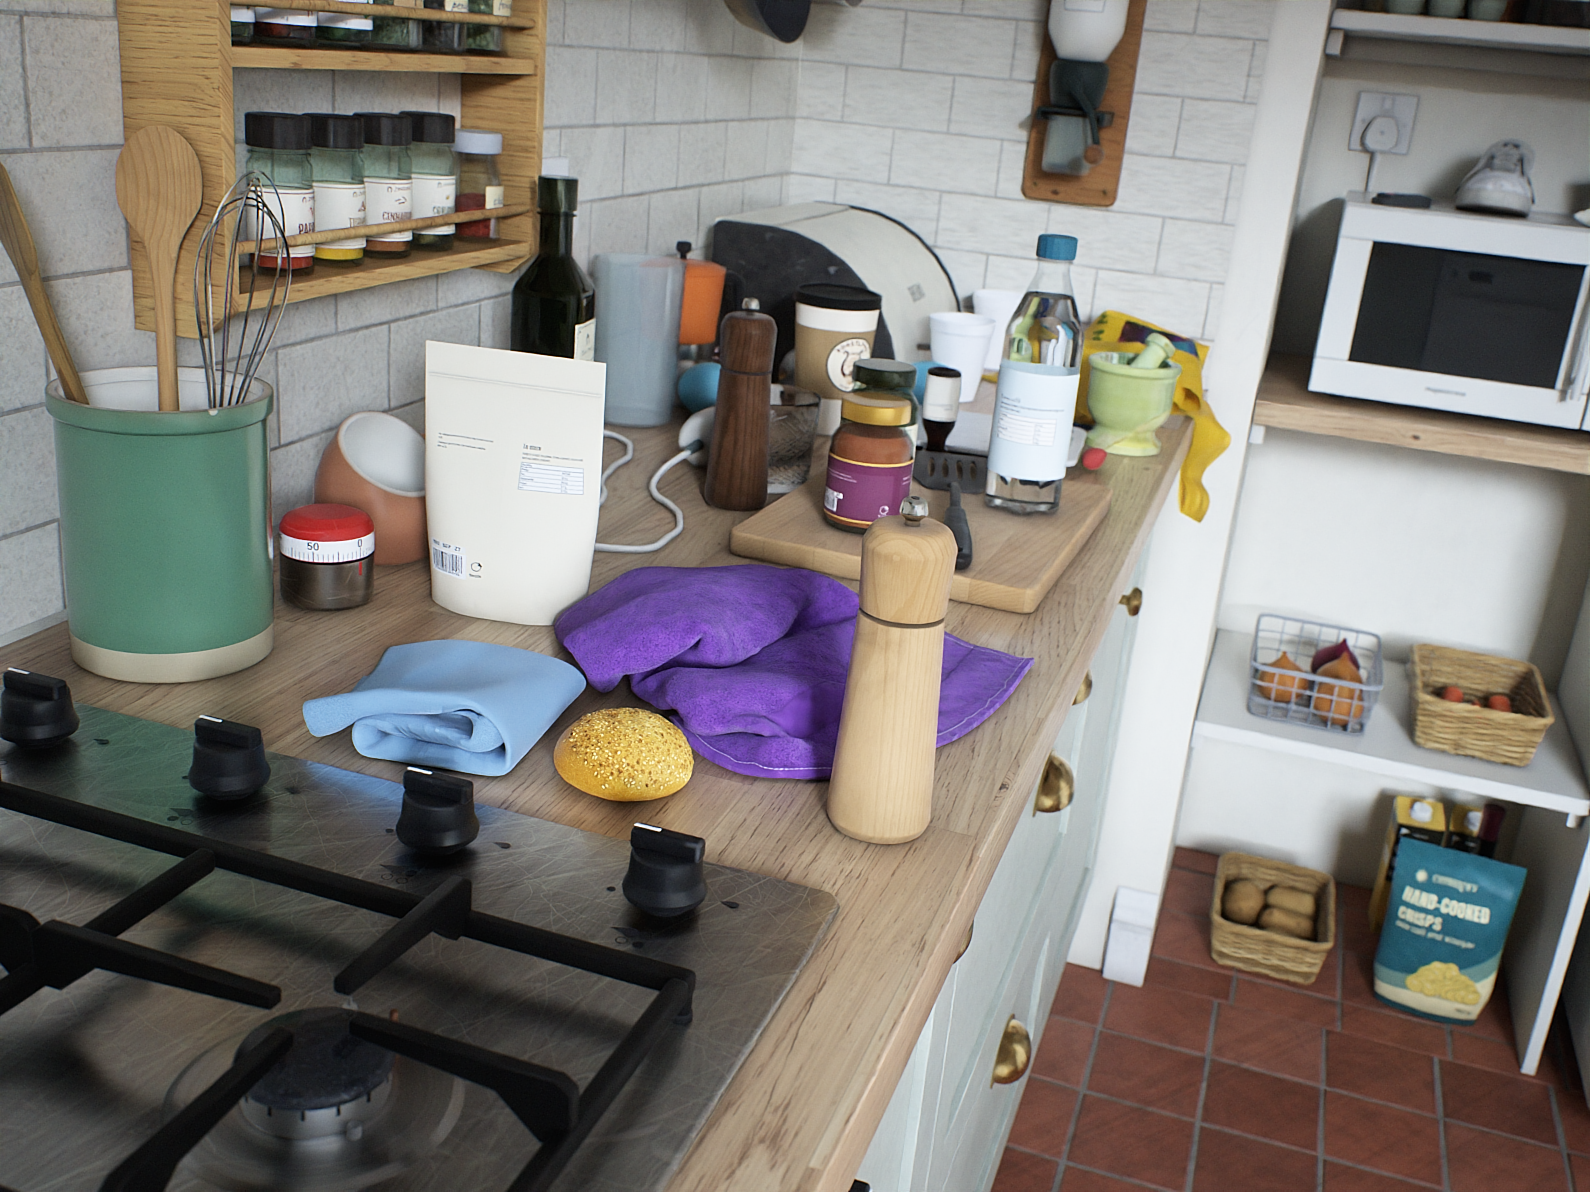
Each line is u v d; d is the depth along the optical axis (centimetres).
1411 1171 201.4
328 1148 54.8
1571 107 227.3
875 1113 64.5
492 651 93.3
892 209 214.8
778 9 170.6
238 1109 56.3
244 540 92.2
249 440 90.8
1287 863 260.0
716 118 188.5
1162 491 159.7
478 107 133.0
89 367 98.4
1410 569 253.8
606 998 65.2
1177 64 197.6
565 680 91.9
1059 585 124.2
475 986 65.2
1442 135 233.8
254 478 91.9
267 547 94.9
